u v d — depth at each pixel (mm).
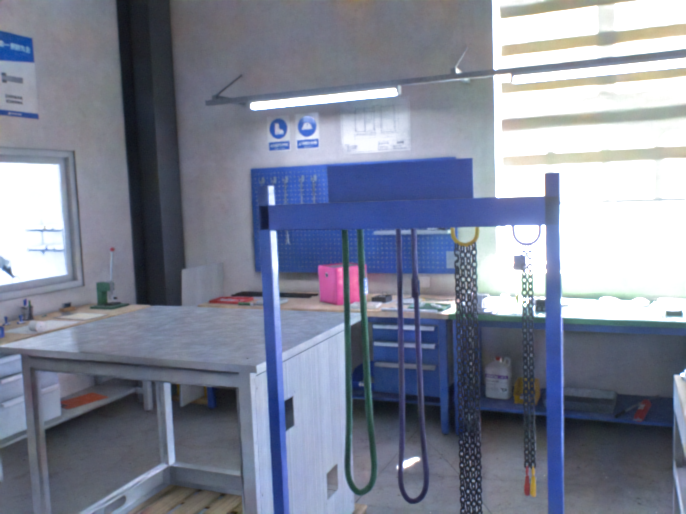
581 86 4709
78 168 5377
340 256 5481
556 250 1732
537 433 4493
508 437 4441
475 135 4982
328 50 5375
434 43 5036
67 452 4480
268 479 2466
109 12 5704
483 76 4462
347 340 2095
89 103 5489
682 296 4541
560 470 1783
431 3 5015
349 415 2118
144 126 5966
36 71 4995
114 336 2869
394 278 5342
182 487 3584
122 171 5848
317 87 5444
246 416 2374
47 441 4705
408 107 5160
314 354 2833
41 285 5116
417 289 1997
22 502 3747
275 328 2088
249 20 5627
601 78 4653
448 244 5117
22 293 4900
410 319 4551
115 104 5769
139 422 5035
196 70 5879
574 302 4636
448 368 4729
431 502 3556
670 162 4533
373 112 5275
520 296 4897
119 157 5814
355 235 5411
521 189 4935
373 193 1942
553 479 1792
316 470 2849
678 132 4498
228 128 5809
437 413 4976
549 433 1785
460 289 1959
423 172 1878
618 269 4804
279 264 5712
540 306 4364
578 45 4692
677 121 4494
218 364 2333
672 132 4512
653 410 4332
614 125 4649
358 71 5293
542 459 4061
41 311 5034
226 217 5904
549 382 1772
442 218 1842
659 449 4144
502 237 5105
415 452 4247
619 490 3610
